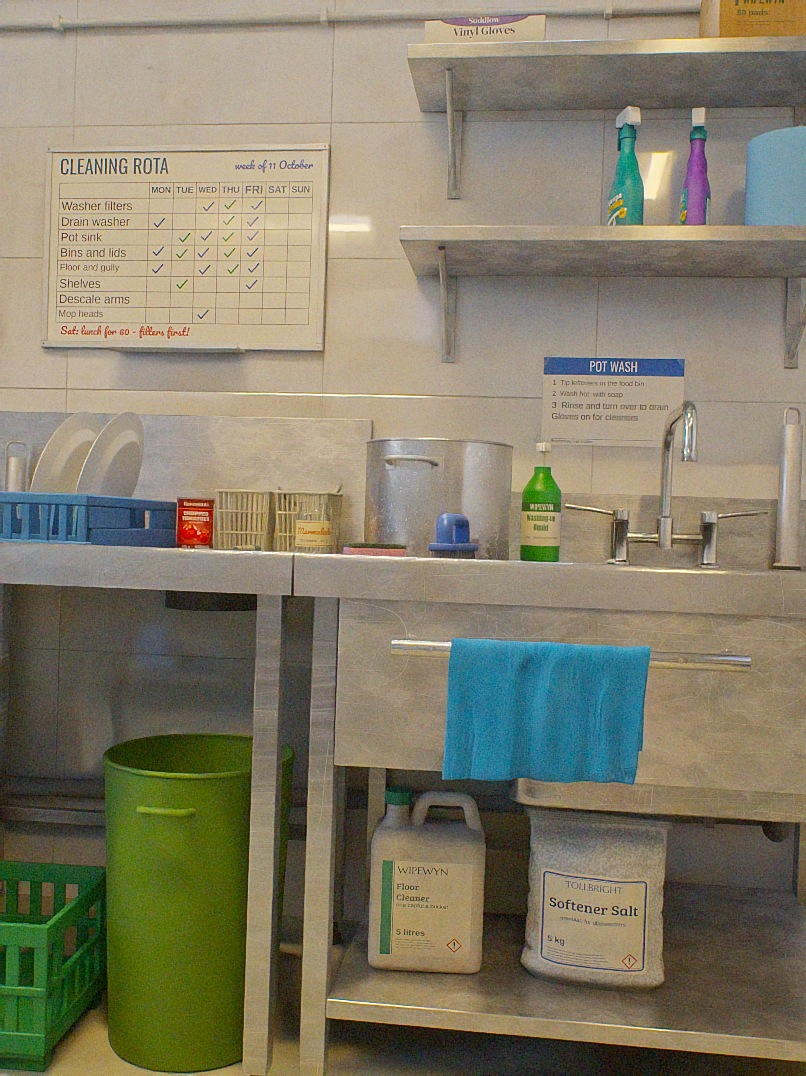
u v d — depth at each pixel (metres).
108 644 2.369
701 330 2.203
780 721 1.474
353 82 2.286
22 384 2.386
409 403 2.279
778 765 1.475
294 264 2.293
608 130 2.221
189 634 2.345
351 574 1.533
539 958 1.676
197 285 2.320
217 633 2.338
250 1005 1.601
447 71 2.038
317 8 2.293
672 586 1.478
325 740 1.582
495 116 2.250
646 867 1.650
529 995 1.623
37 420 2.359
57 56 2.367
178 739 1.971
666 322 2.211
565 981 1.655
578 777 1.439
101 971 1.897
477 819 1.738
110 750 1.820
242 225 2.306
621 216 2.025
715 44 1.940
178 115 2.334
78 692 2.379
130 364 2.355
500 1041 1.836
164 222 2.328
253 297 2.305
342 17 2.265
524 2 2.239
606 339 2.227
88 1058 1.731
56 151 2.351
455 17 2.049
